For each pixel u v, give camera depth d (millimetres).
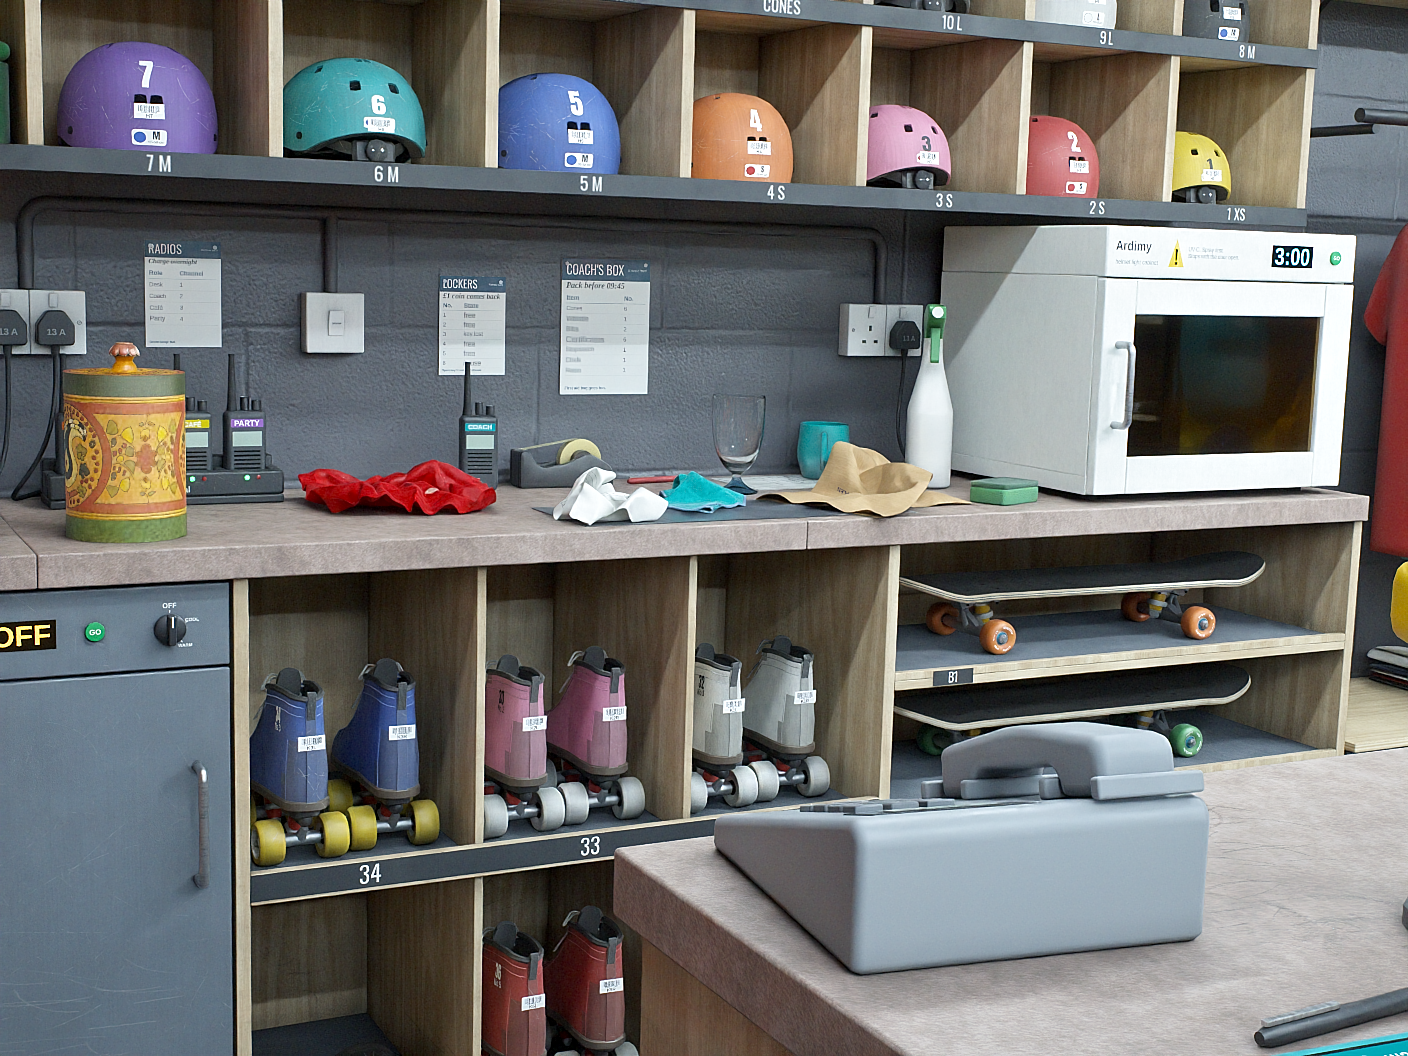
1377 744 3261
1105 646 2932
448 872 2390
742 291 3026
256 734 2426
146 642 2178
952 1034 803
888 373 3174
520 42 2785
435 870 2381
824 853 890
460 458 2751
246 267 2662
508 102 2581
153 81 2311
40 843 2156
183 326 2631
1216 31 3036
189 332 2636
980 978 867
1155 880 907
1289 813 1148
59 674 2139
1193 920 918
